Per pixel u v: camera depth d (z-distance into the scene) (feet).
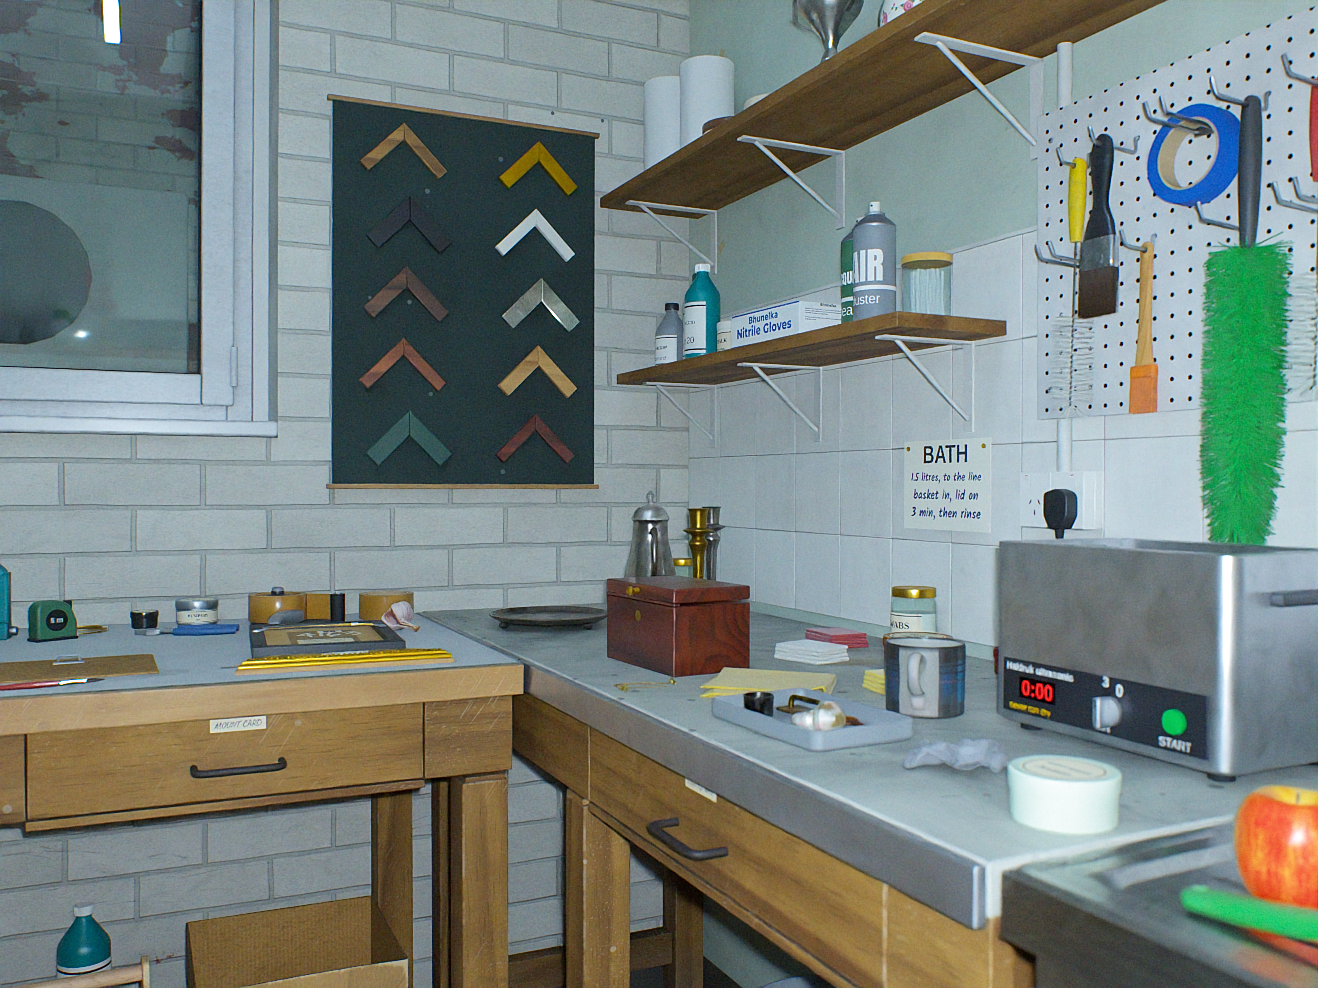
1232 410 3.829
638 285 8.125
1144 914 2.173
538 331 7.734
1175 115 4.035
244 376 7.466
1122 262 4.551
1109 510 4.699
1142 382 4.376
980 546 5.423
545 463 7.767
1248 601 3.062
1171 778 3.182
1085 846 2.604
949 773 3.246
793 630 6.452
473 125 7.517
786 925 3.323
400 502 7.391
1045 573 3.660
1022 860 2.518
